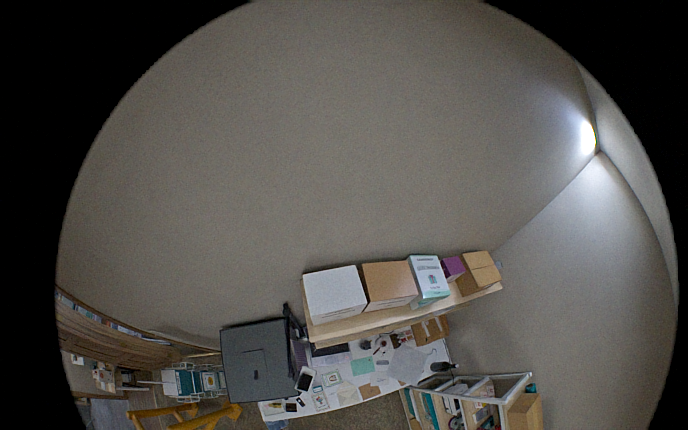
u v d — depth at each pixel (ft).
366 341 4.062
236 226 0.962
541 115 0.376
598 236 0.842
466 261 2.189
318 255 1.644
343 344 4.057
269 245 1.278
